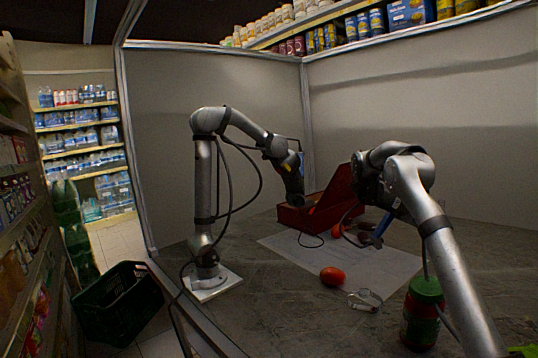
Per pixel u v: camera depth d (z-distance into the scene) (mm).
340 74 1245
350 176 904
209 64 1038
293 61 1330
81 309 1266
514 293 498
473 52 782
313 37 1441
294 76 1380
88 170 3347
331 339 480
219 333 531
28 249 1003
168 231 1017
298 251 881
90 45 3231
